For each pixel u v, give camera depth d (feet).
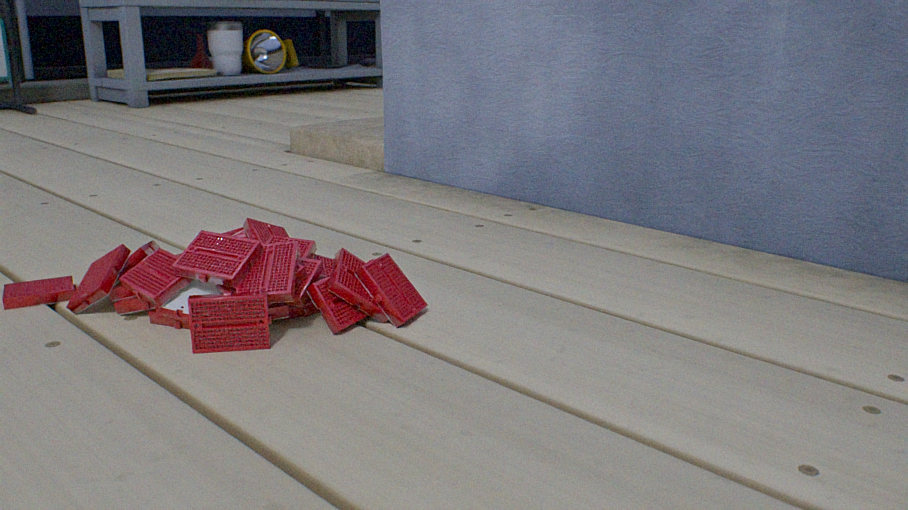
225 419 1.256
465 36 2.844
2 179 3.086
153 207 2.643
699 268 2.054
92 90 6.020
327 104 5.918
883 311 1.751
